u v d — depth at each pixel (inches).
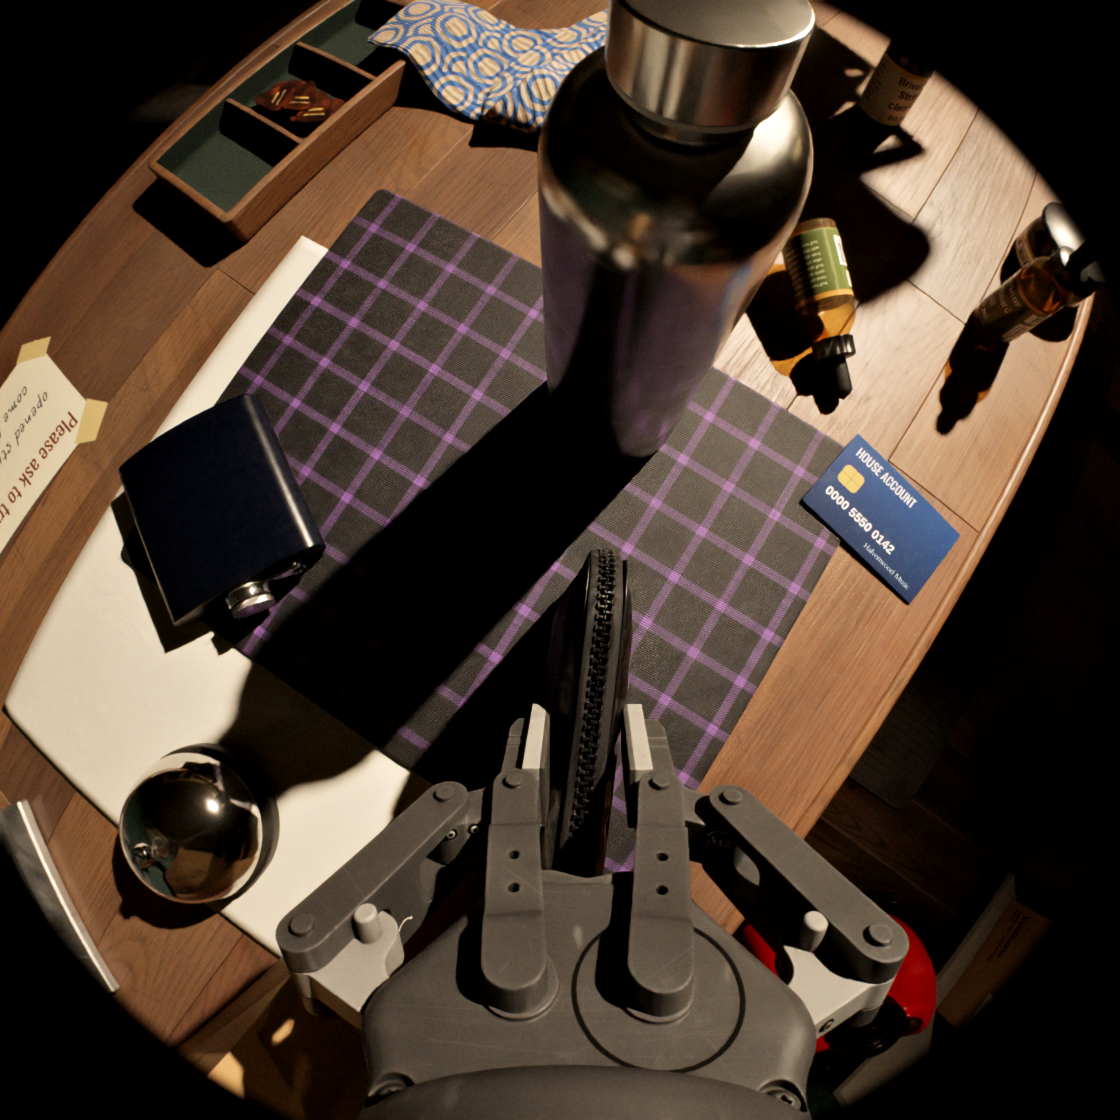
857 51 13.12
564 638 7.42
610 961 3.86
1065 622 47.94
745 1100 2.26
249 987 10.40
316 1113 6.74
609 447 10.34
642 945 3.65
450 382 11.91
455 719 11.11
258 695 11.27
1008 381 11.90
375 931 4.26
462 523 11.55
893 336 12.04
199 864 9.21
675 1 3.28
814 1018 3.49
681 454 11.67
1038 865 38.47
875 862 45.81
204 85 25.16
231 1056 6.19
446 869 5.59
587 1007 3.51
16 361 12.29
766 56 3.30
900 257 12.28
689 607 11.31
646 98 3.88
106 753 11.15
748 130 4.28
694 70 3.46
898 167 12.59
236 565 10.55
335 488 11.67
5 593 11.59
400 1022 3.40
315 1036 7.99
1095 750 40.11
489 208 12.49
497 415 11.81
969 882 45.35
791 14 3.27
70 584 11.58
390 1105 2.41
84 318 12.36
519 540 11.50
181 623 10.91
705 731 11.03
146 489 10.84
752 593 11.33
